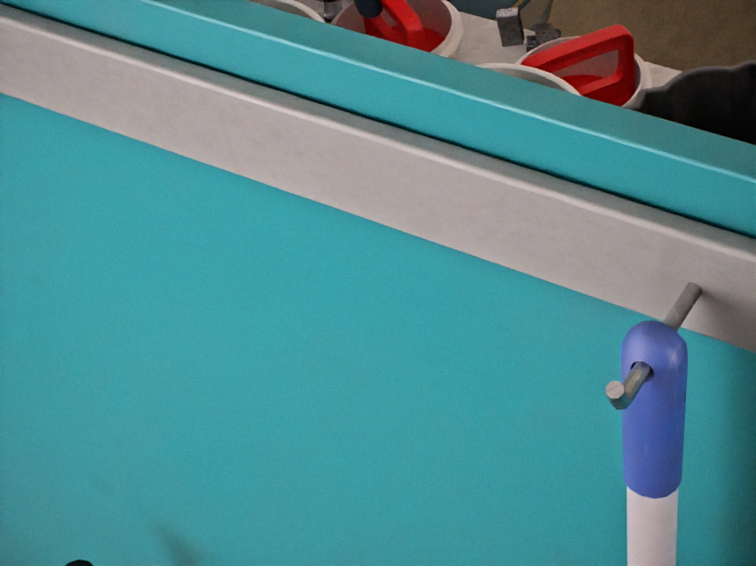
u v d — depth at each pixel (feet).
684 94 4.551
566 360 2.549
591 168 2.192
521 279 2.460
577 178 2.223
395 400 2.934
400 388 2.893
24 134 2.977
